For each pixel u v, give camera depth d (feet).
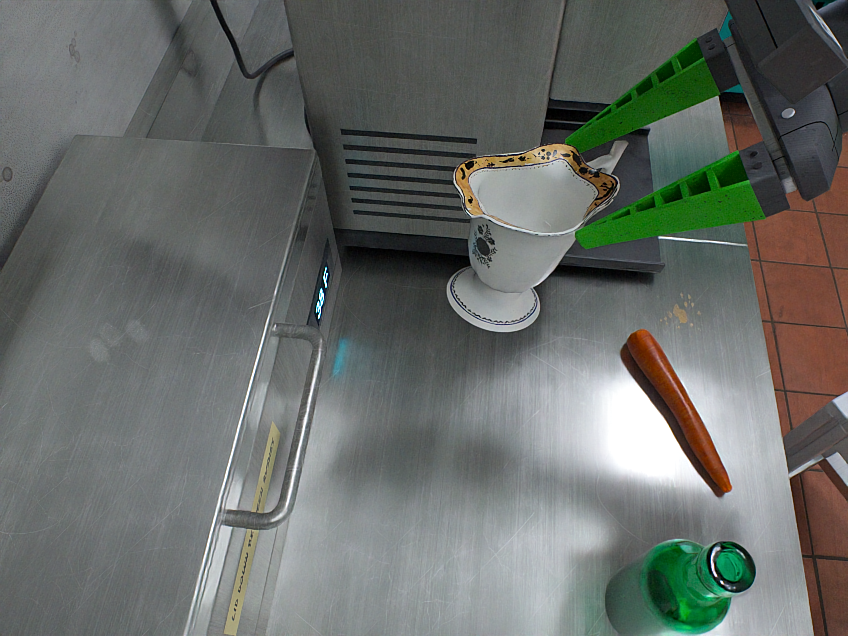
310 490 1.899
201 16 2.563
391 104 1.723
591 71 1.560
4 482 1.306
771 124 1.001
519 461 1.937
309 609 1.730
